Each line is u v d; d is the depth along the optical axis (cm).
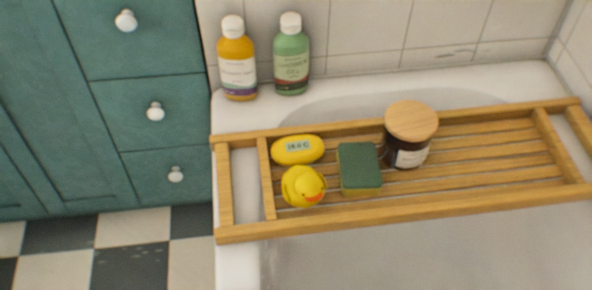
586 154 92.6
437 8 95.5
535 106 95.9
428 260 123.8
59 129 113.3
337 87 103.4
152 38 96.3
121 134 115.8
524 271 108.0
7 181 123.9
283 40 91.4
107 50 97.2
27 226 146.2
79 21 91.6
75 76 101.2
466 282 120.4
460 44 103.2
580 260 91.2
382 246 125.1
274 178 88.5
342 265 122.9
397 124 83.3
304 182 79.1
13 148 115.1
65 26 92.0
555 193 83.9
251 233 79.7
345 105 103.8
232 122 97.6
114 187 130.9
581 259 90.9
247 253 80.6
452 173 89.1
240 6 89.9
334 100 102.8
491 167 89.9
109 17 91.7
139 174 127.9
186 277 136.5
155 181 131.0
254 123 97.4
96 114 110.0
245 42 90.5
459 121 96.0
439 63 106.6
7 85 101.9
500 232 114.0
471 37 102.1
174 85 106.1
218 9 89.9
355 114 105.6
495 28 101.0
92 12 90.4
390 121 83.8
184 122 115.1
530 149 92.3
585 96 97.5
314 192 79.1
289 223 80.4
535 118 95.7
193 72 104.6
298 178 80.1
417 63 105.8
